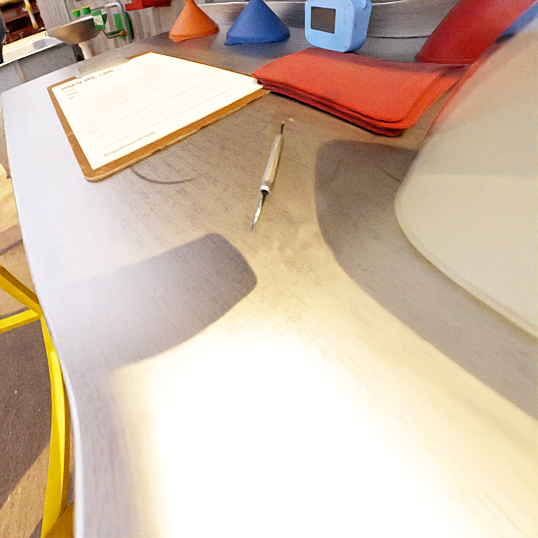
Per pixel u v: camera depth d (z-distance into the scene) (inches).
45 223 5.86
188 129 7.94
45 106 13.75
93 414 2.36
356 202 3.99
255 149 6.45
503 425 2.08
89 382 2.65
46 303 3.94
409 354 2.29
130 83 13.09
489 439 2.04
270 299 3.13
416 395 2.13
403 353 2.29
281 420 2.07
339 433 2.01
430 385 2.17
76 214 5.93
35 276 4.53
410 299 2.59
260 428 2.06
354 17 9.31
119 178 6.81
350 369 2.23
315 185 4.79
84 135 9.11
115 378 2.65
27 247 5.26
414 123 5.25
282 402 2.14
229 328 2.95
